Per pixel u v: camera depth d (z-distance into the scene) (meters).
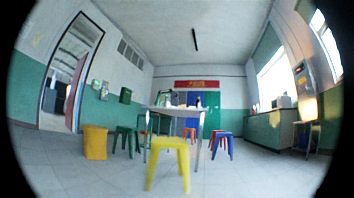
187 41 3.457
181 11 2.200
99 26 1.969
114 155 1.241
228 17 2.103
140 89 4.361
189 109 1.180
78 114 1.731
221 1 1.655
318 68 0.429
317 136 0.416
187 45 3.682
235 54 3.706
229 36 2.836
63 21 0.896
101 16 1.900
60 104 3.615
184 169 0.685
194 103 4.066
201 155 1.737
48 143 0.606
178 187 0.716
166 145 0.728
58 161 0.460
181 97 4.247
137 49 3.923
